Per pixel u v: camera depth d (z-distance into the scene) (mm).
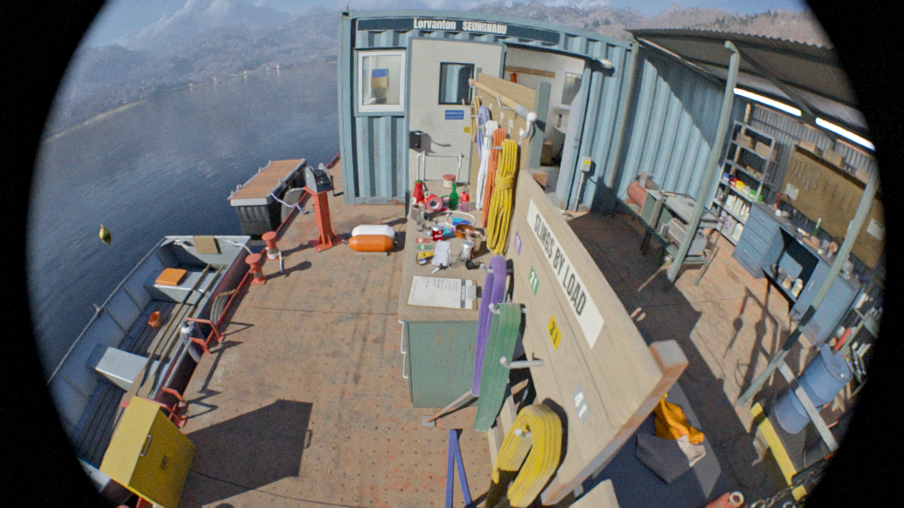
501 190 1326
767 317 2594
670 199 3064
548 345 777
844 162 1915
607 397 483
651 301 2840
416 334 1515
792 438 1232
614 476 803
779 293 2984
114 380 1790
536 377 847
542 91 962
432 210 2275
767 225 2986
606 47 3236
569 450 593
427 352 1590
